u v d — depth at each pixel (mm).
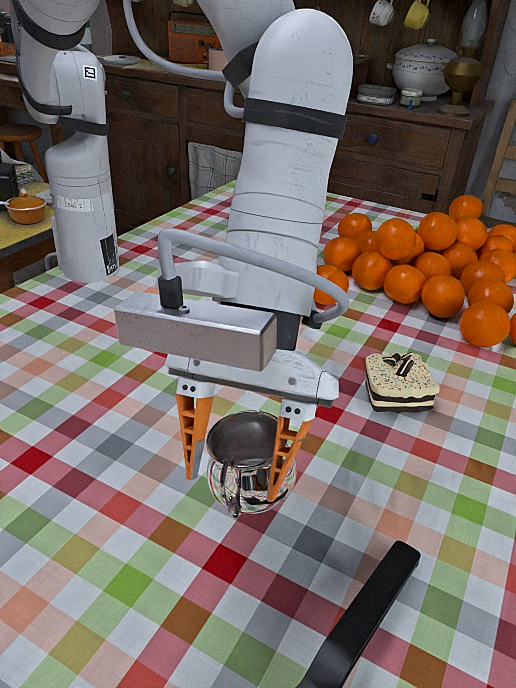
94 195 832
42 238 1384
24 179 1641
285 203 381
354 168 2174
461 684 417
